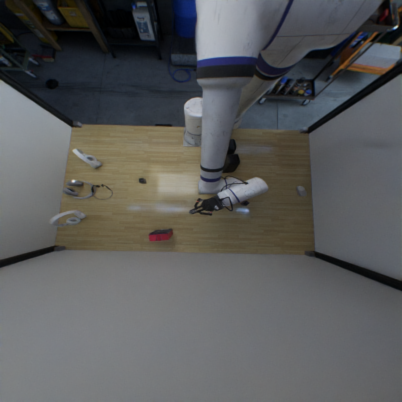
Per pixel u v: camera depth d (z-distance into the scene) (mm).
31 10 1610
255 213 909
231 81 254
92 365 242
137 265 664
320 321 350
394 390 217
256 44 220
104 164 936
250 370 240
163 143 956
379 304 421
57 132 864
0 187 621
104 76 1864
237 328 324
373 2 184
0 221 625
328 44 237
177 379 225
